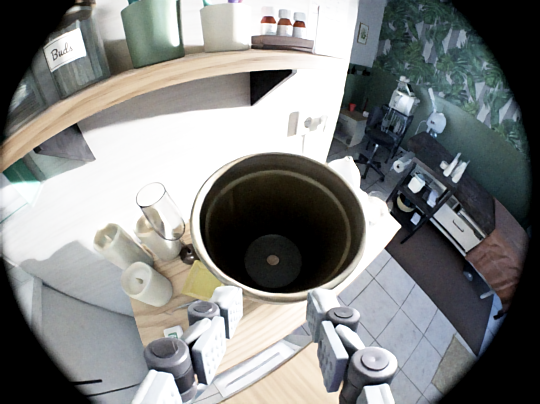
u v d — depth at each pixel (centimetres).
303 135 53.6
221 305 6.2
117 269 43.6
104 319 46.4
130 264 29.3
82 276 35.5
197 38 21.7
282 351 72.3
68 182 22.2
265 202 37.6
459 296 87.4
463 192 90.0
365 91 235.9
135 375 39.8
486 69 78.3
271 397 17.7
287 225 40.7
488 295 70.5
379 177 193.1
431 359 61.1
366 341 81.9
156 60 13.9
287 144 52.3
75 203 25.2
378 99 241.4
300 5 24.3
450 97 139.8
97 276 39.6
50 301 25.2
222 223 30.9
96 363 27.7
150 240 30.4
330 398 16.9
